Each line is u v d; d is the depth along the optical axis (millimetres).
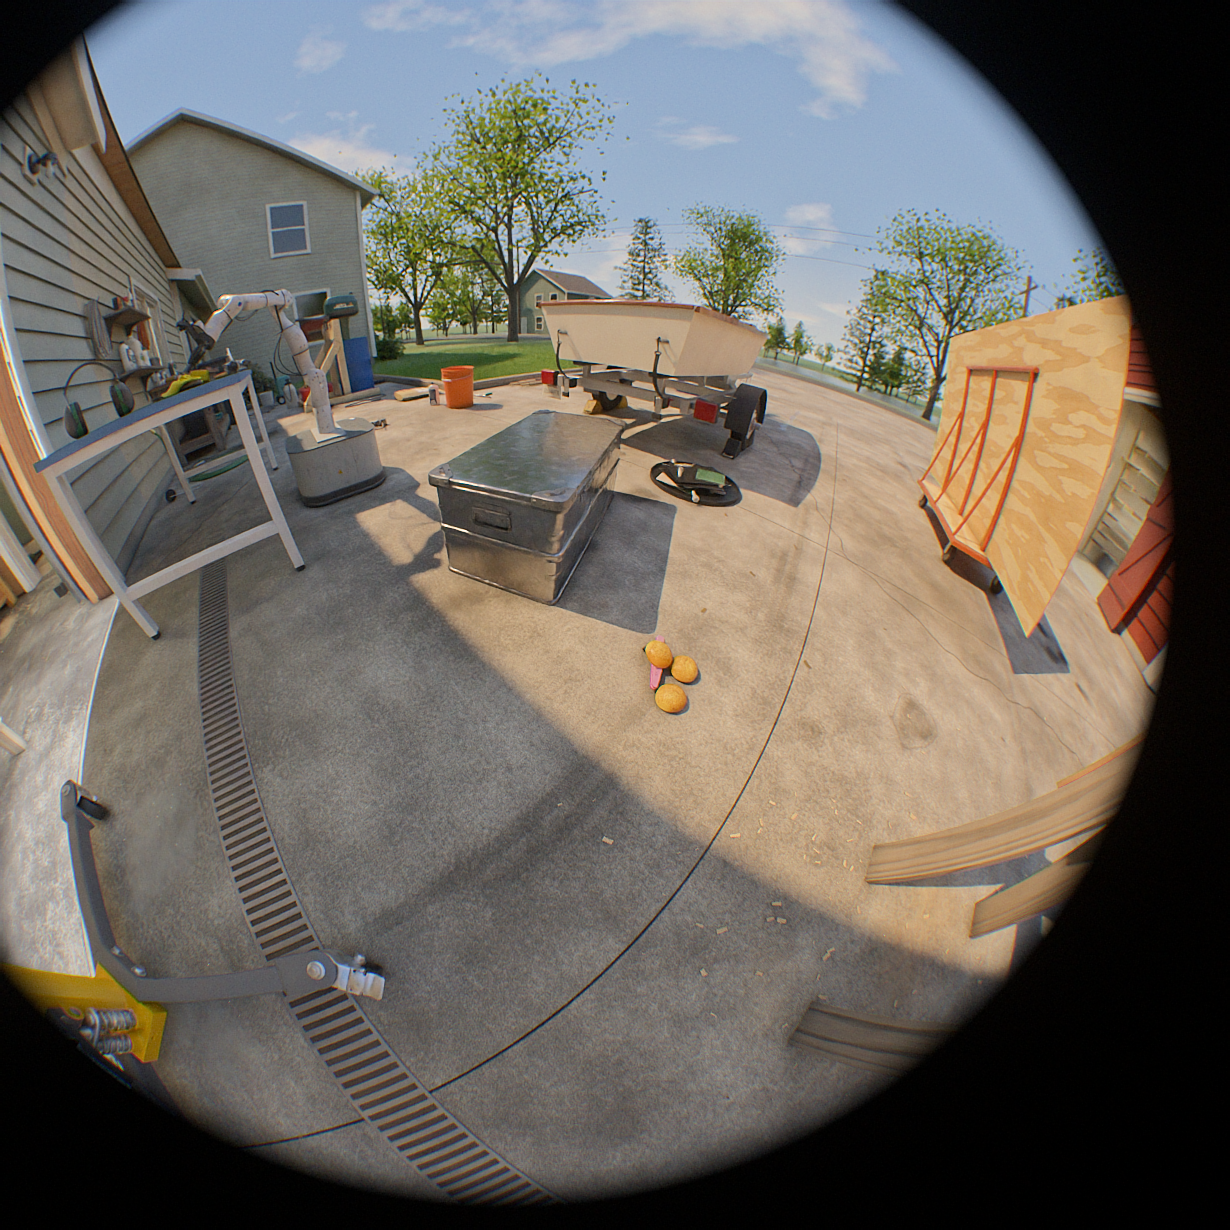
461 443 2157
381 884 394
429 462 1905
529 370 5085
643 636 858
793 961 187
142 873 260
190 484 2016
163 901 236
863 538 1173
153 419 598
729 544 1179
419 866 430
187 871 311
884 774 403
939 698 481
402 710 703
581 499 928
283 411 4002
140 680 661
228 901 295
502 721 684
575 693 734
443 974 271
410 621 930
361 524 1371
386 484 1687
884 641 702
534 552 879
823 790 436
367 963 268
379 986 207
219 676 725
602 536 1247
